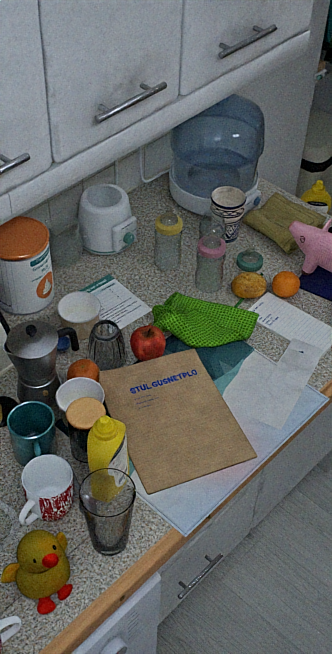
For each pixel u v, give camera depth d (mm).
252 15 1480
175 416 1517
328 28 2549
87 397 1404
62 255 1828
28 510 1295
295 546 2341
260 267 1810
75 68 1216
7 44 1097
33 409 1429
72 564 1311
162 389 1560
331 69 3247
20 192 1276
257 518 2177
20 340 1428
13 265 1592
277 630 2168
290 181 2898
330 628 2176
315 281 1786
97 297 1736
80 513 1375
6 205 1268
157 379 1571
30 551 1212
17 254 1581
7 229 1632
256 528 2378
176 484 1414
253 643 2142
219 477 1431
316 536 2365
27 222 1649
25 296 1656
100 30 1213
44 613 1248
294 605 2218
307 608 2213
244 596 2232
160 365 1583
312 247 1743
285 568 2293
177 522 1367
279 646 2139
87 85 1255
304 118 2725
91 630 1271
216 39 1437
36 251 1587
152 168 2026
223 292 1759
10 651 1211
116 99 1323
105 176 1902
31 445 1377
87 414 1378
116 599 1283
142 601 1359
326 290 1767
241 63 1537
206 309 1717
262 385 1578
